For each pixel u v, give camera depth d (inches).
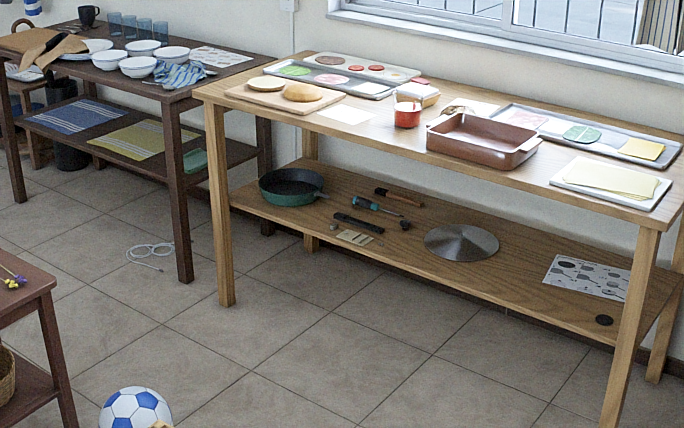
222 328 115.70
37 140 174.30
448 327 116.23
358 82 108.63
